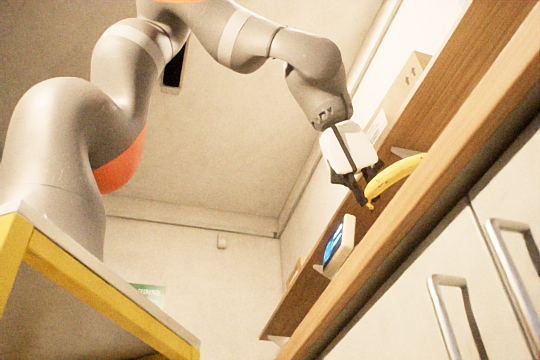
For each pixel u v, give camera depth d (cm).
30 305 56.3
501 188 38.6
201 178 311.1
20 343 64.3
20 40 231.0
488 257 38.9
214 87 256.1
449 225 44.6
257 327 283.4
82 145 73.6
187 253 304.2
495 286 37.5
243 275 304.9
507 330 35.5
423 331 46.0
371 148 96.5
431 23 174.9
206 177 310.6
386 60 207.7
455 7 160.8
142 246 298.5
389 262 53.6
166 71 240.4
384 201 168.0
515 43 35.4
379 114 156.9
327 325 65.0
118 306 53.3
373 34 226.8
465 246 41.9
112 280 53.3
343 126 96.5
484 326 38.0
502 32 118.5
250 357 269.8
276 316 234.0
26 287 53.1
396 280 52.3
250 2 220.7
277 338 250.3
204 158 297.0
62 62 241.3
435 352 43.6
